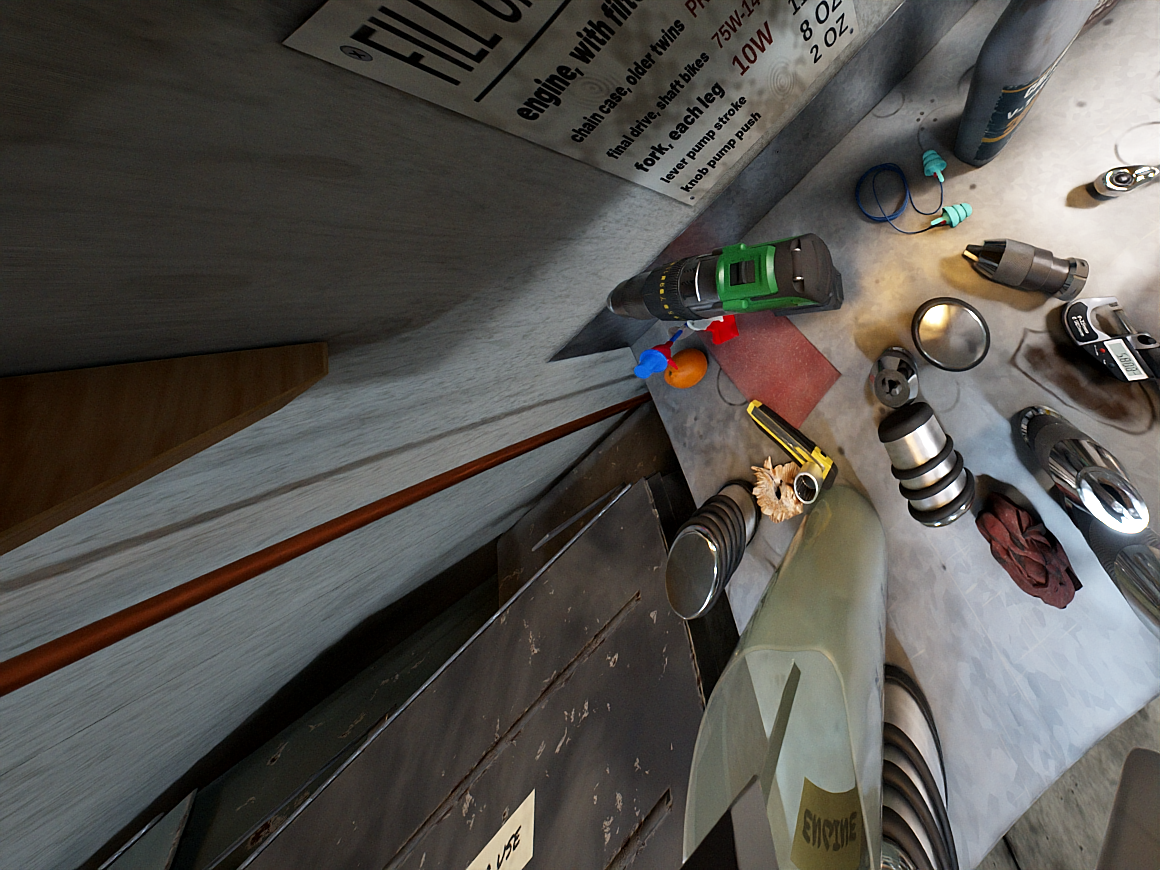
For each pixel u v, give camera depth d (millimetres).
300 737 572
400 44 163
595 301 375
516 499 689
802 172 448
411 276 241
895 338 366
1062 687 277
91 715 420
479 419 411
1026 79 230
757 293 190
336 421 301
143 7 142
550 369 421
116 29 143
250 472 298
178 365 213
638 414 655
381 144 186
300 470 321
